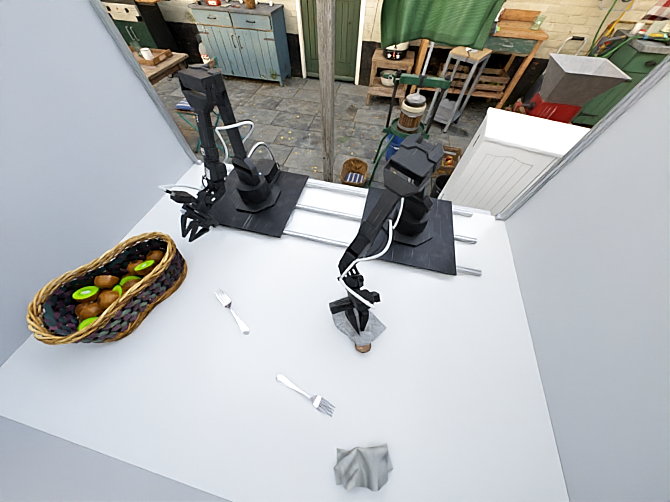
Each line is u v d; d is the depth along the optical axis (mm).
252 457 509
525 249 766
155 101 837
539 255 701
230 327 665
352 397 575
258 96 3317
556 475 502
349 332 647
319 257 805
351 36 3155
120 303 567
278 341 646
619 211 505
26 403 555
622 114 544
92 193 714
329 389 584
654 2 2333
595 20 2517
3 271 567
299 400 569
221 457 508
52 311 580
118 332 644
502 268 795
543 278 668
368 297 516
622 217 497
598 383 474
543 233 705
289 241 841
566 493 487
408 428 543
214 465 500
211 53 3293
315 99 3299
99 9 625
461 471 503
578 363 522
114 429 531
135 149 811
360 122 2972
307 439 528
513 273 784
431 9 1009
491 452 521
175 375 594
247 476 491
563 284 601
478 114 3148
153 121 852
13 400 558
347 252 572
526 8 2558
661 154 452
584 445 475
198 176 1034
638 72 2396
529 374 612
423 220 771
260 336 653
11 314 597
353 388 586
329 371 607
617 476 414
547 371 593
